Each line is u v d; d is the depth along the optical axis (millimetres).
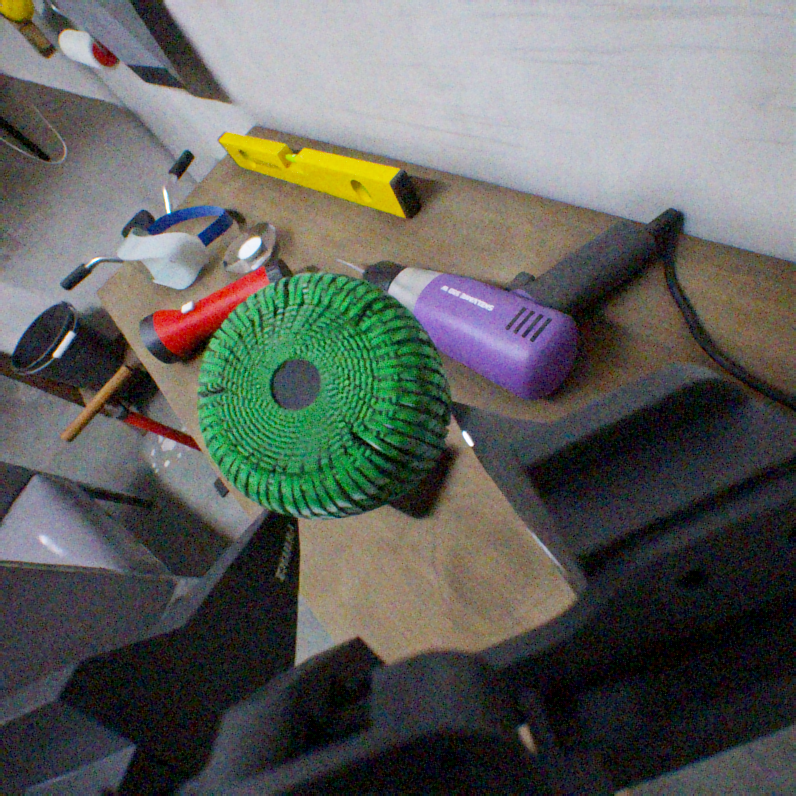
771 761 715
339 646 64
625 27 260
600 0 257
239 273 588
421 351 111
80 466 1914
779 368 276
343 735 52
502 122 389
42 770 74
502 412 342
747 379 270
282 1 460
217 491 1508
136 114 1475
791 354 276
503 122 388
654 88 277
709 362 295
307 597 341
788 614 51
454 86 393
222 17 570
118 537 1082
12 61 1249
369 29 407
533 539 292
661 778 763
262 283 486
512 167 428
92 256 1637
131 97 1317
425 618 298
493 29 320
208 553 1405
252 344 114
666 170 318
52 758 73
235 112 822
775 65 224
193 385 521
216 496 1499
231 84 728
